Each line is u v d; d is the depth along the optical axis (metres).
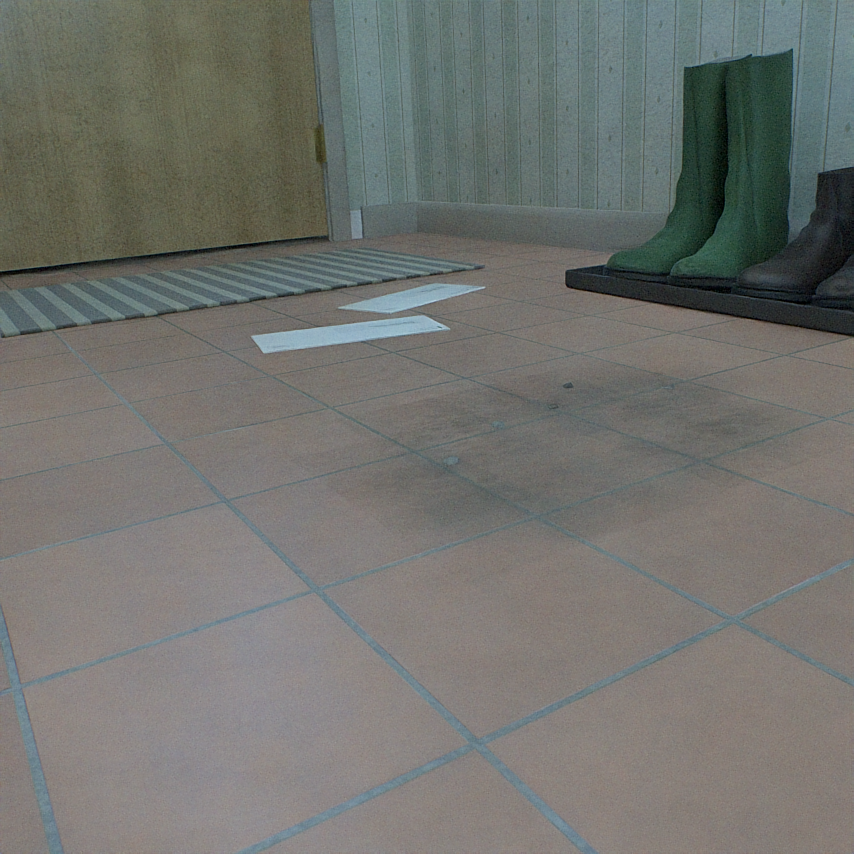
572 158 1.774
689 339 0.958
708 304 1.094
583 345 0.956
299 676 0.376
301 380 0.871
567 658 0.379
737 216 1.233
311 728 0.341
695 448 0.624
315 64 2.095
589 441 0.651
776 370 0.816
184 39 1.917
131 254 1.976
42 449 0.700
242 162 2.060
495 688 0.361
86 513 0.566
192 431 0.726
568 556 0.472
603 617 0.410
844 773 0.301
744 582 0.435
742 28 1.362
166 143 1.954
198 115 1.977
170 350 1.044
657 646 0.384
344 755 0.325
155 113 1.925
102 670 0.388
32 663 0.396
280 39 2.033
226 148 2.031
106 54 1.839
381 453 0.649
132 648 0.404
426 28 2.127
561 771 0.311
